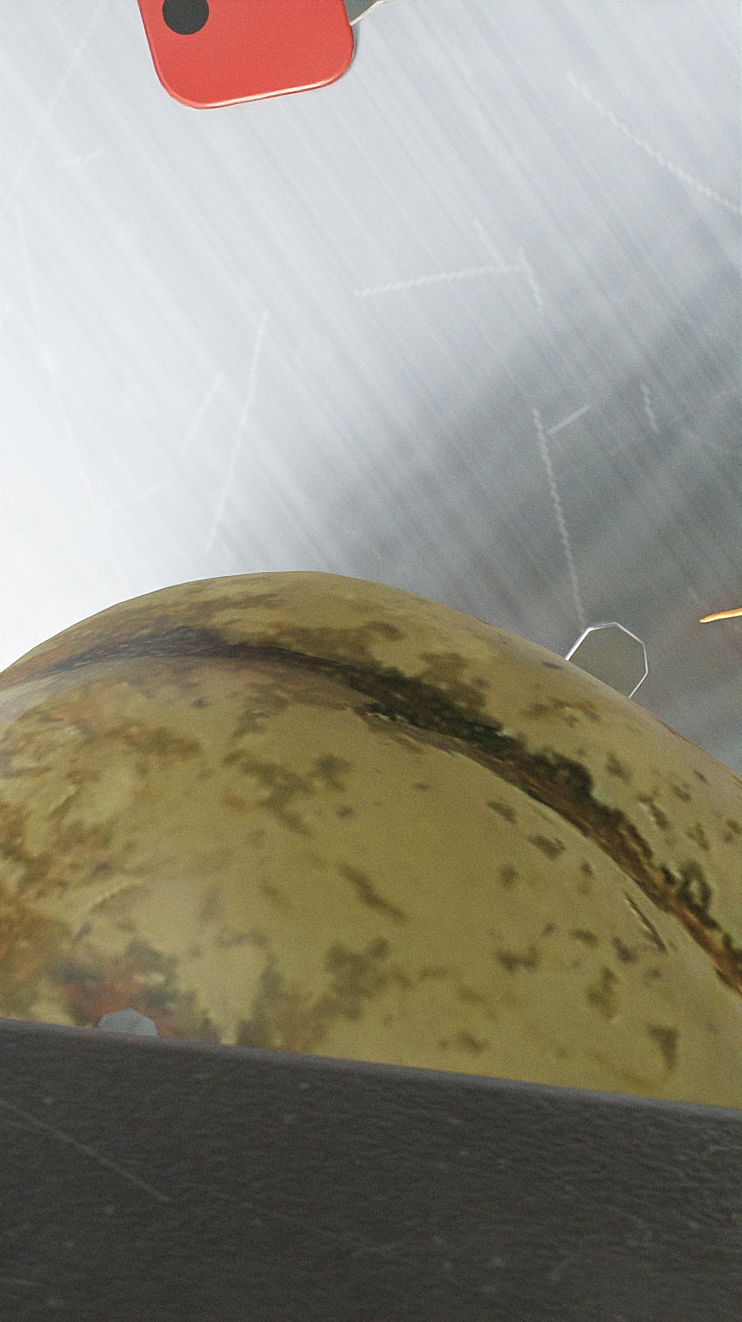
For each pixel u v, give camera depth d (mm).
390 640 193
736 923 182
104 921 172
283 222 306
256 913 170
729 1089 171
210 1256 74
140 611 204
